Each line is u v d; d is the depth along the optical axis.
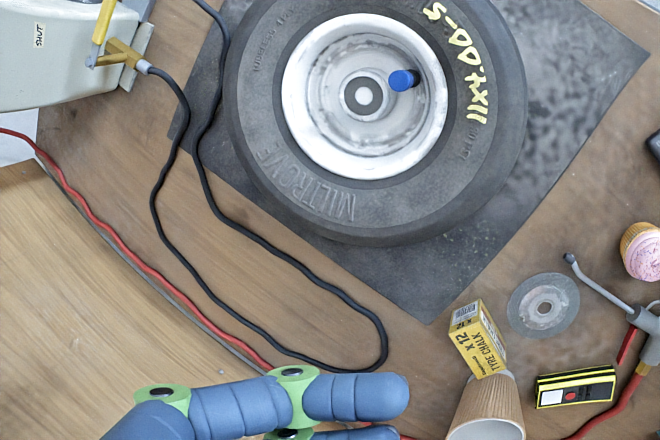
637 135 0.317
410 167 0.325
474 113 0.283
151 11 0.450
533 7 0.309
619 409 0.419
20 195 0.582
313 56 0.328
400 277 0.467
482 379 0.455
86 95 0.448
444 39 0.272
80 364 0.443
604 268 0.379
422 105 0.332
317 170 0.352
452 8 0.256
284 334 0.571
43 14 0.311
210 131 0.481
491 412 0.382
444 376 0.506
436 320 0.478
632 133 0.318
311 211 0.358
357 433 0.089
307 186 0.353
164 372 0.525
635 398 0.418
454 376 0.501
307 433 0.093
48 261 0.531
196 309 0.610
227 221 0.518
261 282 0.547
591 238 0.374
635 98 0.306
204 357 0.590
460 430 0.444
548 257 0.401
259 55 0.321
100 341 0.495
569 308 0.409
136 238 0.612
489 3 0.259
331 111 0.362
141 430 0.059
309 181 0.352
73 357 0.444
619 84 0.304
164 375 0.521
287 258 0.507
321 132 0.361
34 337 0.426
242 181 0.491
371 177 0.337
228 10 0.413
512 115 0.274
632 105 0.309
